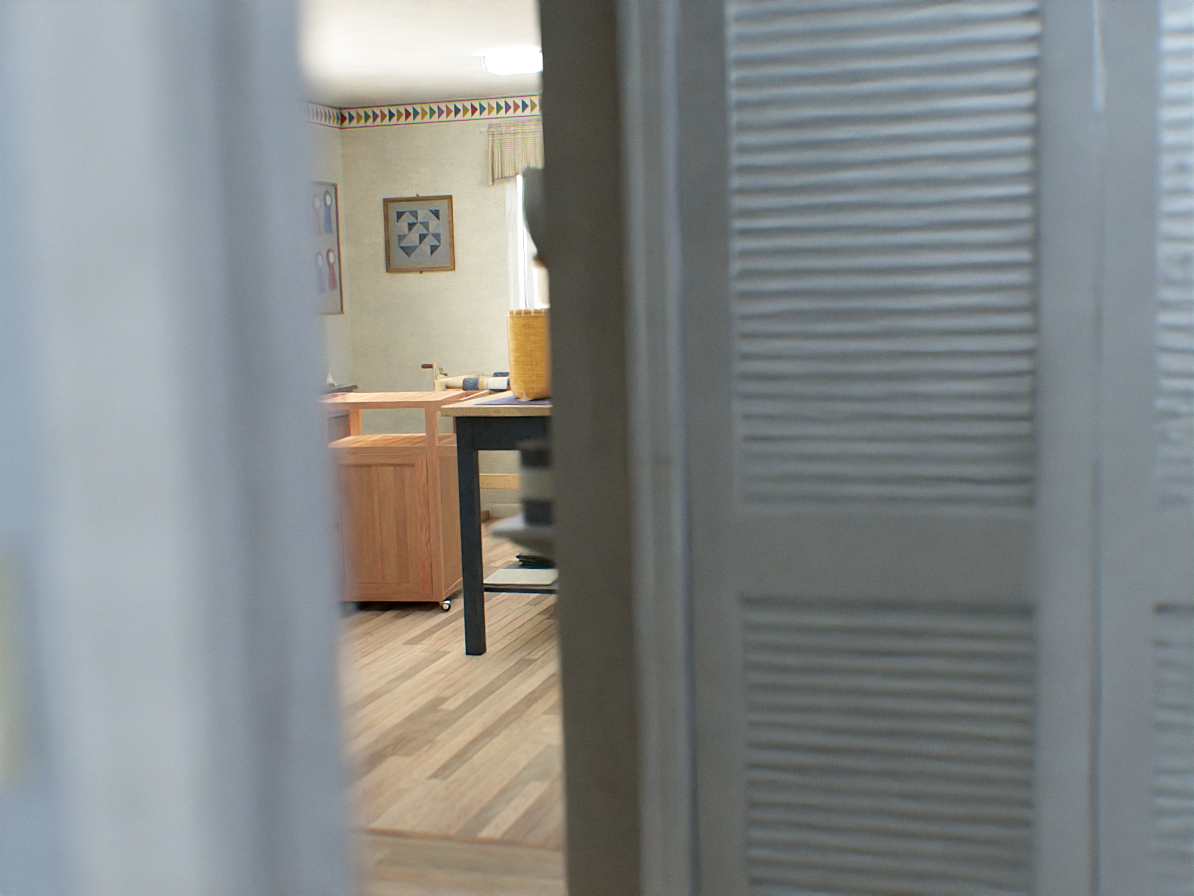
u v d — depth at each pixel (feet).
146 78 2.016
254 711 2.217
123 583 2.118
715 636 7.159
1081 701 6.694
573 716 7.376
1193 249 6.398
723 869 7.291
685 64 6.869
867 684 6.980
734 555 7.083
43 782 2.246
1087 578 6.622
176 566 2.095
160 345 2.059
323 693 2.430
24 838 2.269
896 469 6.820
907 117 6.627
